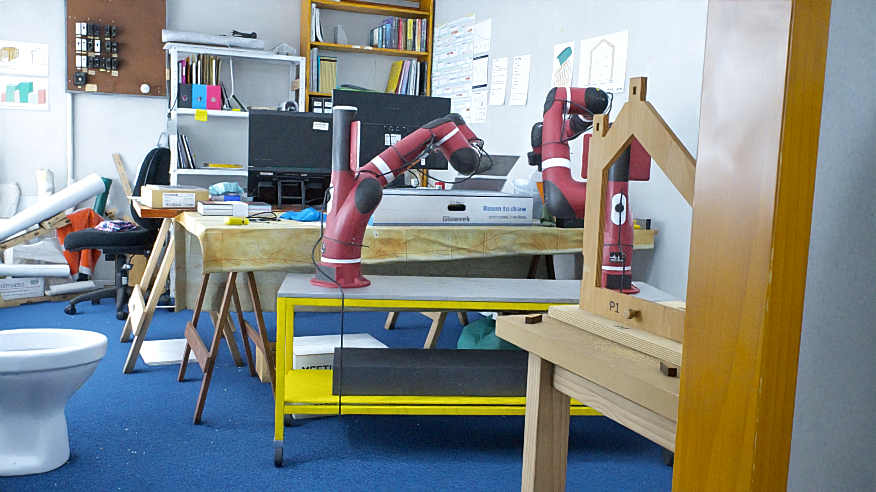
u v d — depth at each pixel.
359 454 2.781
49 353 2.438
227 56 5.803
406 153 2.964
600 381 1.119
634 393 1.048
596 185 1.369
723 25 0.755
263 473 2.584
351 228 2.717
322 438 2.922
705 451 0.781
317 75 5.889
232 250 2.916
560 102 3.000
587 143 2.865
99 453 2.694
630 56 3.888
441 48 6.022
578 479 2.641
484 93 5.359
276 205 4.096
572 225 3.541
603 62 4.093
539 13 4.688
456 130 3.013
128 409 3.154
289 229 2.989
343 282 2.720
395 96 4.153
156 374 3.652
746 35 0.729
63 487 2.418
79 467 2.571
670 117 3.619
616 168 2.832
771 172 0.702
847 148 0.728
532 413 1.376
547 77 4.608
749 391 0.728
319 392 2.741
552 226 3.578
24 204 5.421
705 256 0.779
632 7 3.872
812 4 0.687
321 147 3.919
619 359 1.133
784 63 0.689
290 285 2.722
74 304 4.854
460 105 5.707
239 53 5.511
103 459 2.645
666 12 3.640
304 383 2.840
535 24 4.732
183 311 5.074
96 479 2.485
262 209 3.501
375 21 6.220
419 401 2.687
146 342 4.176
